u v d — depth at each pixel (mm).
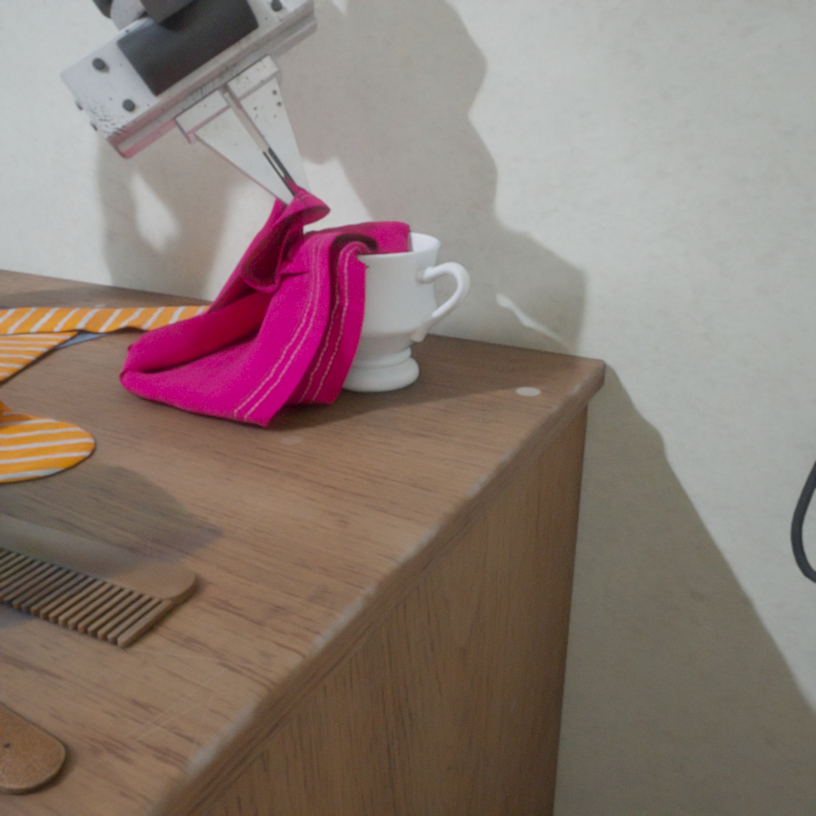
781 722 534
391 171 541
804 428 464
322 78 544
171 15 394
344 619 257
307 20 428
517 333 535
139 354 444
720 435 490
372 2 508
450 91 502
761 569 506
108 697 223
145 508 325
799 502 424
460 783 424
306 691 242
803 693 520
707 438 495
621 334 500
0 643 245
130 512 321
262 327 422
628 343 499
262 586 273
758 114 423
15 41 676
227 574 279
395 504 327
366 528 309
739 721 550
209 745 207
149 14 387
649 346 494
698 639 544
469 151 509
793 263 438
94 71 403
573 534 550
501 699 465
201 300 655
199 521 314
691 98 436
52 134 691
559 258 503
